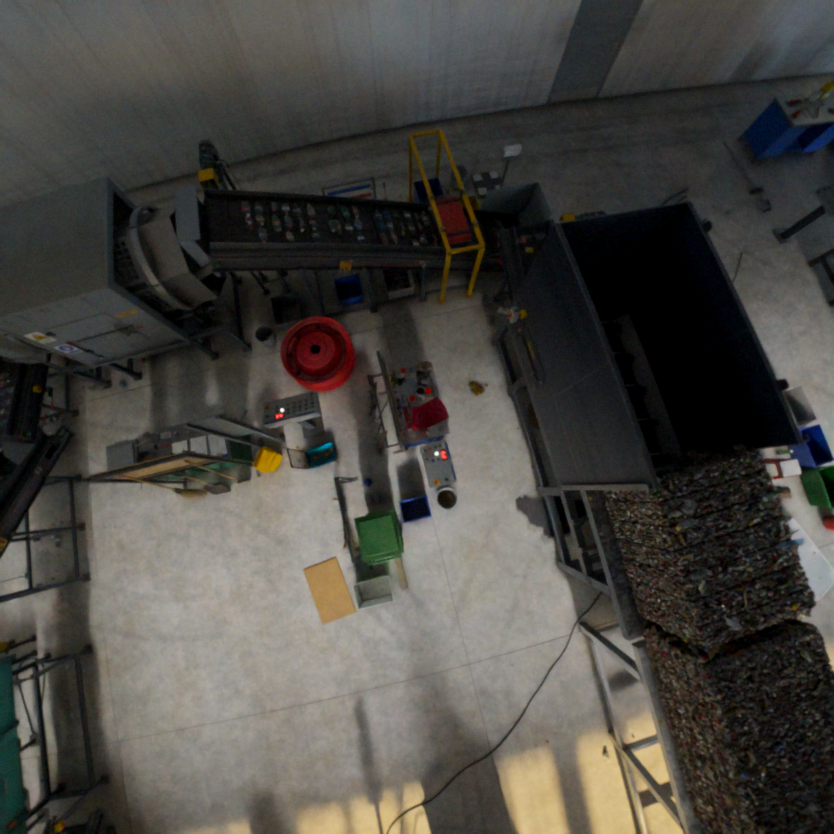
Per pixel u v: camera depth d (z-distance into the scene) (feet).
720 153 20.585
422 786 13.926
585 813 13.635
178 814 13.647
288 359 16.738
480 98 20.066
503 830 13.540
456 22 15.944
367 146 20.552
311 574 15.728
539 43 17.610
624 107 21.297
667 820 13.516
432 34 16.250
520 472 16.629
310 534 16.097
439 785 13.931
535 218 16.741
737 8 17.368
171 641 15.115
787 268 18.895
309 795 13.850
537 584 15.611
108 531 16.092
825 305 18.421
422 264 15.208
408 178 20.029
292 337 16.799
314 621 15.329
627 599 11.001
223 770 14.033
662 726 10.130
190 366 17.751
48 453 15.920
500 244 16.226
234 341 18.009
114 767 14.002
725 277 9.293
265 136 19.305
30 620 15.234
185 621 15.296
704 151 20.601
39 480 14.644
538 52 18.062
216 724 14.418
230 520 16.217
